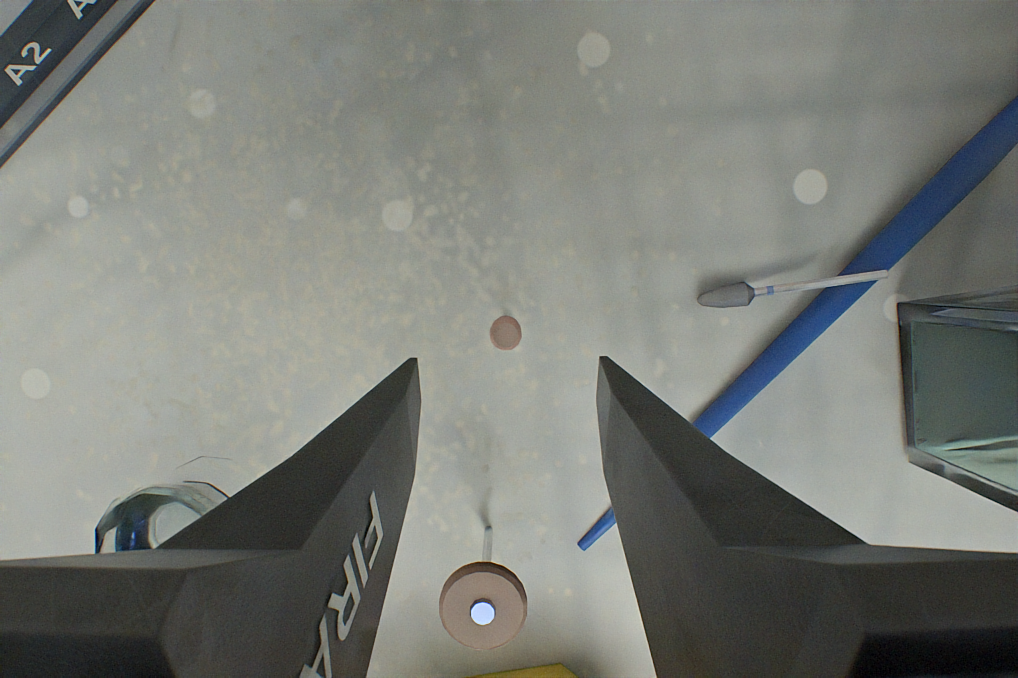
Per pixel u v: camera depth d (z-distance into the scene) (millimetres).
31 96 163
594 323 173
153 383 175
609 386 112
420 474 178
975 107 167
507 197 170
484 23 165
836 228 170
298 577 73
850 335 173
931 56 166
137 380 175
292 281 172
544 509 178
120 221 171
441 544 180
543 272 172
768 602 63
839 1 164
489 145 168
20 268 172
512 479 178
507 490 178
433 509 179
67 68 163
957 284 172
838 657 51
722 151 168
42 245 171
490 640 136
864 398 175
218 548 73
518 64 166
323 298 173
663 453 91
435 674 184
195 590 53
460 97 167
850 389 175
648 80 166
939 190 161
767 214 170
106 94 167
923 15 164
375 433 97
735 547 71
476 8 165
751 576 66
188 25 165
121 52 166
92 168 169
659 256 171
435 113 168
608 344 174
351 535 89
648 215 170
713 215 170
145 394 176
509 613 135
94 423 176
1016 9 164
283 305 173
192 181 170
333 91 167
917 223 162
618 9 165
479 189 170
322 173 169
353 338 174
